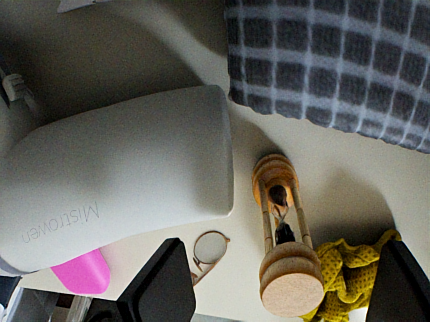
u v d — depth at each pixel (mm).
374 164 101
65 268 230
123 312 66
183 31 79
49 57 90
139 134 84
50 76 100
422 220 108
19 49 82
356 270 149
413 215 110
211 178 90
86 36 82
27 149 92
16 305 1557
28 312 1712
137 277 72
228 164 85
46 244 116
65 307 2425
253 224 174
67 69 98
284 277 87
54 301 2076
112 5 69
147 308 69
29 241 112
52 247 119
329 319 199
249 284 235
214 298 269
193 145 83
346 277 162
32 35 76
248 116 110
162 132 82
